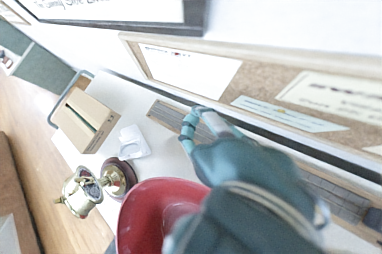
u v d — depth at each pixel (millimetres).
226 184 145
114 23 265
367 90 131
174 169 382
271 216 109
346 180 245
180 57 252
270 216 109
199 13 149
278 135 332
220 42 181
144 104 509
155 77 419
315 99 172
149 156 429
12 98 2959
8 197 1430
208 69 238
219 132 183
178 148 397
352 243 221
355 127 177
